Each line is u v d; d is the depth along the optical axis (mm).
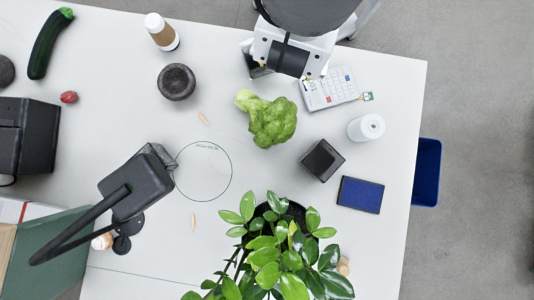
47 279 545
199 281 668
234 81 706
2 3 722
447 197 1413
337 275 375
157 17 608
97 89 704
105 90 704
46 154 657
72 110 700
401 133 696
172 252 673
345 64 694
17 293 478
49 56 711
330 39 287
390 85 705
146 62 710
